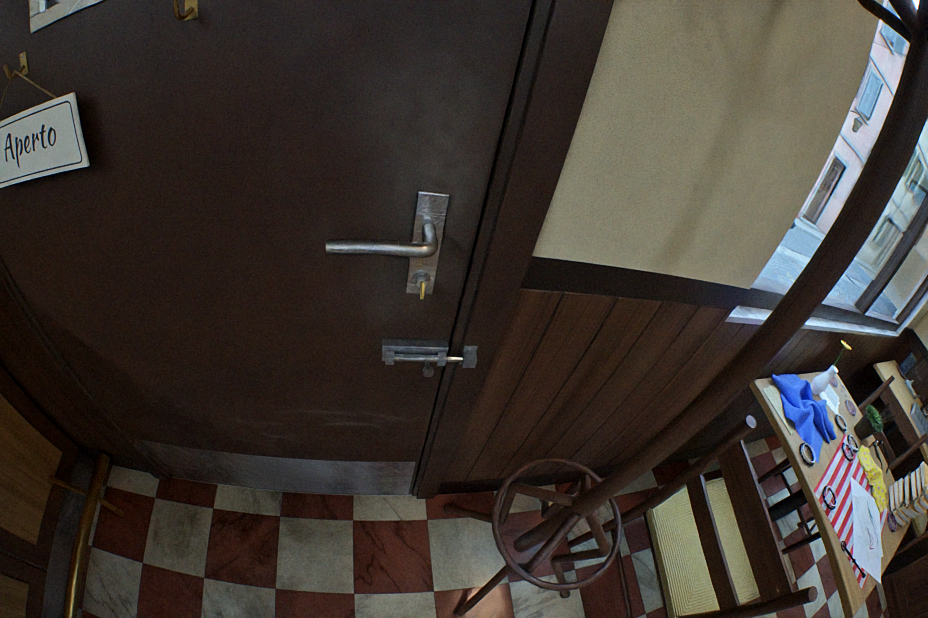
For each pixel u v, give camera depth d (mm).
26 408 593
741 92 321
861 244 192
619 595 982
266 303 512
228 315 518
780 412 718
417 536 1082
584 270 533
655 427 1036
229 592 807
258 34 256
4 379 509
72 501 746
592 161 404
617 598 973
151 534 845
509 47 301
